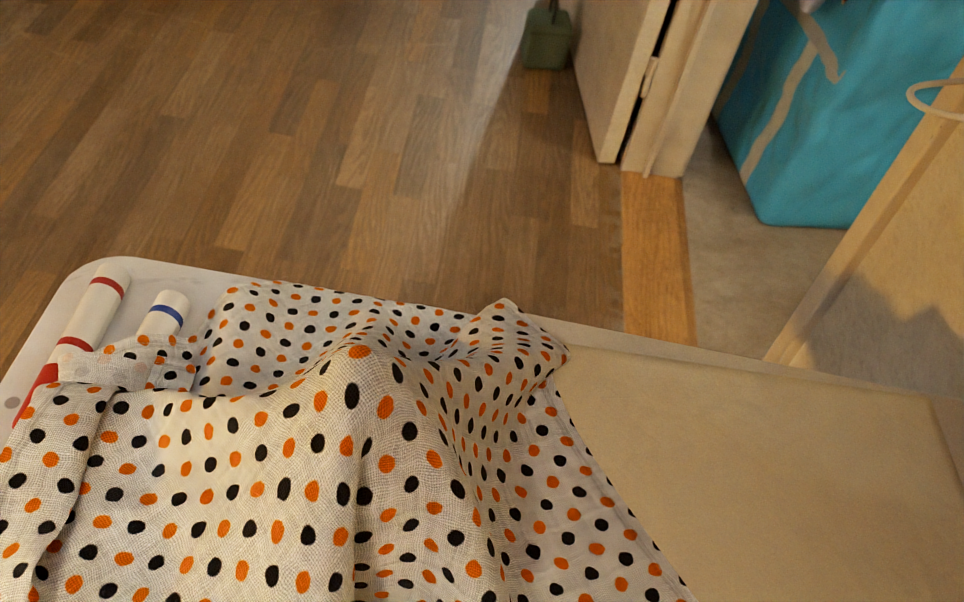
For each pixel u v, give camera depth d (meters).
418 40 2.238
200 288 0.579
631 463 0.464
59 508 0.354
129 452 0.382
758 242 1.783
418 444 0.332
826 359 0.775
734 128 1.958
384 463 0.329
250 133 1.918
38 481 0.361
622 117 1.822
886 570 0.431
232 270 1.624
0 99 1.940
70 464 0.366
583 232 1.767
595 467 0.459
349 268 1.649
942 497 0.462
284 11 2.292
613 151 1.892
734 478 0.462
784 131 1.742
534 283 1.656
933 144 0.646
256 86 2.044
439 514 0.342
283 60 2.129
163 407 0.386
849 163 1.690
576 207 1.820
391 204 1.786
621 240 1.758
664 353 0.520
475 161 1.904
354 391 0.317
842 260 0.752
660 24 1.656
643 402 0.492
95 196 1.740
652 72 1.722
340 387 0.319
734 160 1.947
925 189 0.660
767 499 0.454
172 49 2.129
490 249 1.713
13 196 1.723
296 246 1.681
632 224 1.788
